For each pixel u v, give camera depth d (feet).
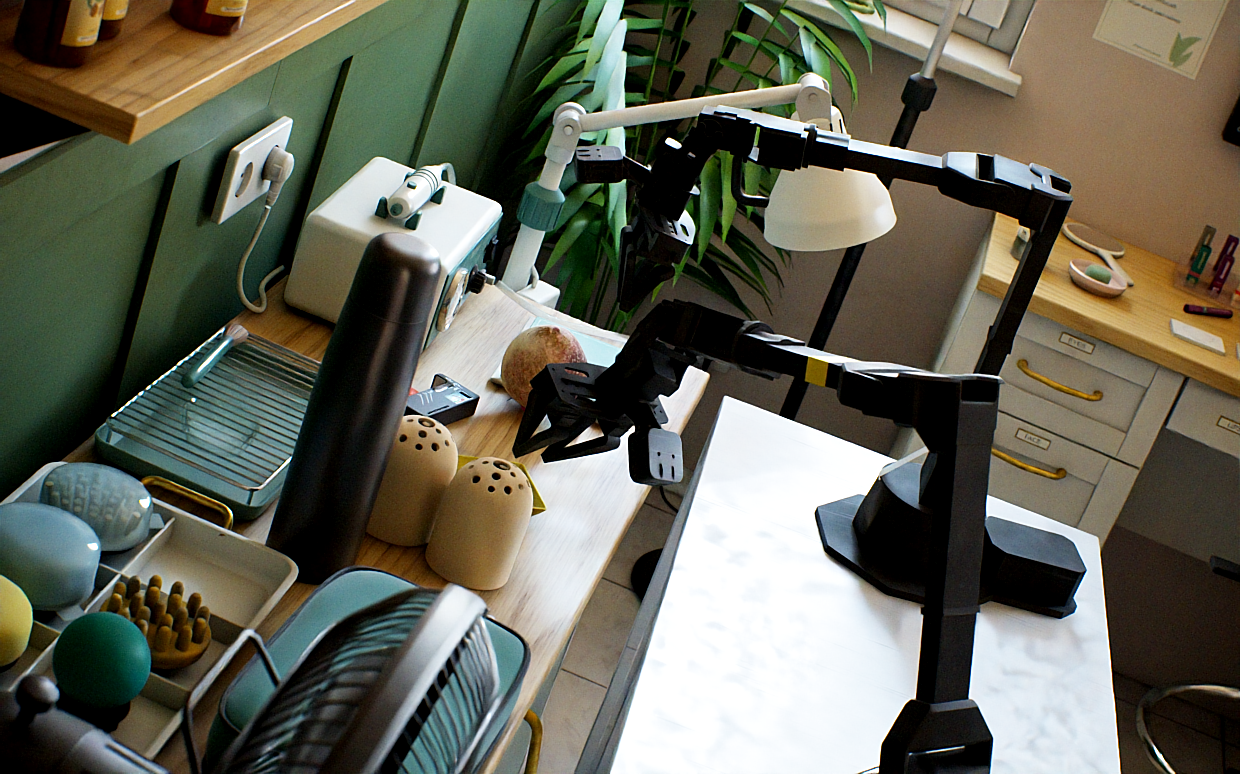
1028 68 12.136
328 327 7.622
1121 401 11.047
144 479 6.059
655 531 12.895
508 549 6.347
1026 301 7.259
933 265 12.644
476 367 7.739
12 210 5.363
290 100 7.497
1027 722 6.929
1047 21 12.023
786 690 6.612
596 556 6.801
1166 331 11.076
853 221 8.649
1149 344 10.833
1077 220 12.369
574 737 10.657
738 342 6.158
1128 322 10.989
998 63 12.243
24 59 4.629
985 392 5.600
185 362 6.766
